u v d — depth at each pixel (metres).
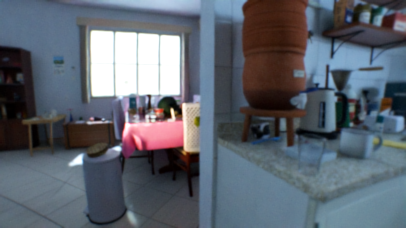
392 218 0.515
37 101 3.307
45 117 2.864
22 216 1.457
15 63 2.971
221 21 0.749
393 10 1.241
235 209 0.676
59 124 3.497
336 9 0.918
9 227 1.355
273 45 0.560
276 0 0.544
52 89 3.382
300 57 0.579
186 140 1.774
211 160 0.820
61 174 2.200
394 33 0.945
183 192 1.932
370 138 0.499
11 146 2.983
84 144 3.256
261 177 0.536
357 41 1.081
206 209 0.895
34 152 2.959
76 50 3.465
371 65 1.230
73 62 3.471
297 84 0.572
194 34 4.358
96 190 1.344
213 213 0.846
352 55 1.130
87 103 3.664
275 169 0.478
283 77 0.561
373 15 0.958
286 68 0.560
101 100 3.765
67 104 3.517
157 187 2.022
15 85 3.137
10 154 2.862
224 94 0.793
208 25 0.791
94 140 3.318
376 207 0.475
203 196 0.926
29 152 2.956
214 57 0.756
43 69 3.285
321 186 0.362
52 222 1.383
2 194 1.773
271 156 0.552
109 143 3.428
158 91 4.211
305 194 0.391
